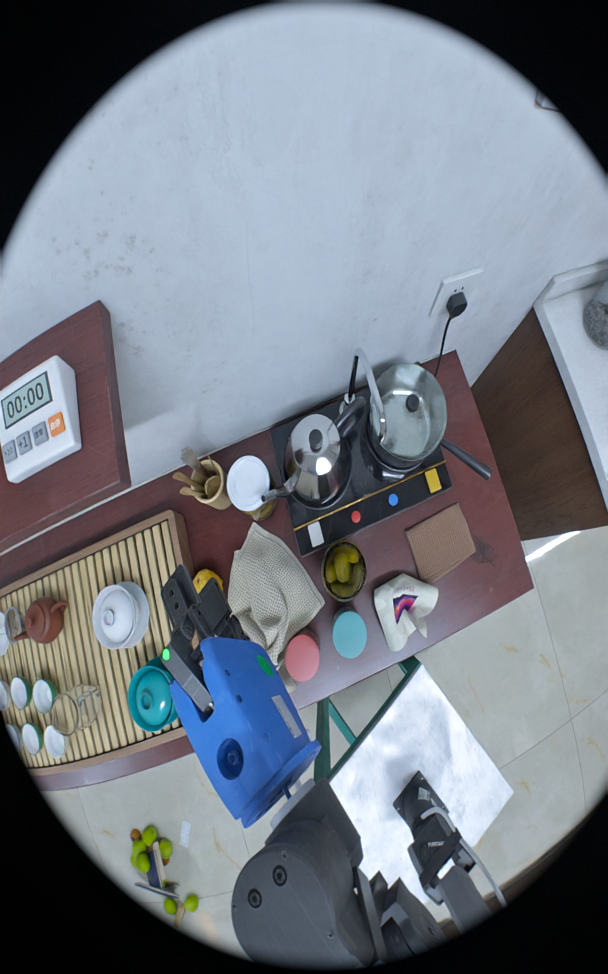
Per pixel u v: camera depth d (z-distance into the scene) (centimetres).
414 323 65.0
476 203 42.7
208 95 22.4
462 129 32.3
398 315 60.4
